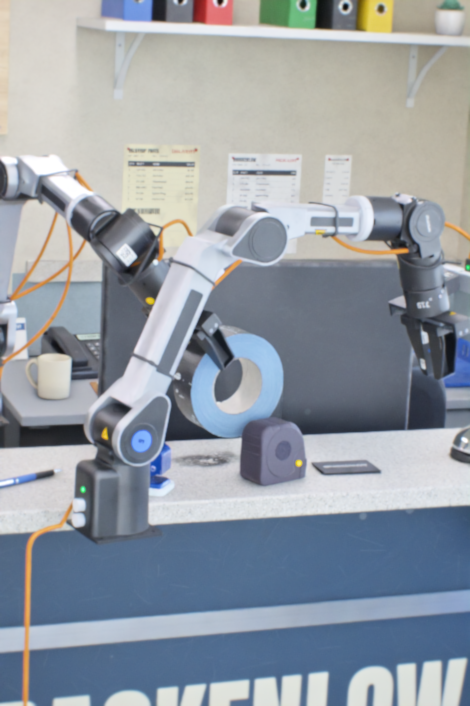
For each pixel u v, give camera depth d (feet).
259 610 8.059
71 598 7.729
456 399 13.533
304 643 8.209
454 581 8.426
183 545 7.863
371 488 7.269
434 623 8.443
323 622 8.196
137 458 6.349
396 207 6.836
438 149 15.443
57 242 14.406
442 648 8.494
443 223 6.944
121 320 8.003
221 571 7.963
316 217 6.640
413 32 14.968
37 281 14.384
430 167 15.457
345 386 8.401
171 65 14.393
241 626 8.045
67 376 12.832
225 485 7.201
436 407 11.807
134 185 14.518
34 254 14.360
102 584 7.767
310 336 8.287
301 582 8.125
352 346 8.361
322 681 8.292
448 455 7.861
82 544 7.687
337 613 8.212
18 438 13.647
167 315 6.394
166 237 14.727
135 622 7.847
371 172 15.265
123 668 7.903
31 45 13.942
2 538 7.546
